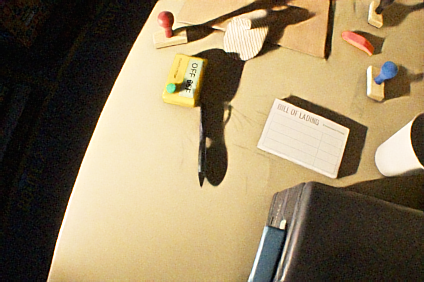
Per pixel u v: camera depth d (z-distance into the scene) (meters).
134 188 0.413
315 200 0.245
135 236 0.393
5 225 1.240
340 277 0.225
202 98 0.452
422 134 0.361
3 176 1.297
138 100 0.452
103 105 1.425
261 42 0.464
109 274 0.376
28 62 1.519
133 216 0.401
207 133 0.436
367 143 0.430
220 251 0.388
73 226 0.395
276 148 0.416
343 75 0.465
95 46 1.532
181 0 0.511
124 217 0.401
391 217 0.239
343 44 0.484
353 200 0.244
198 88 0.431
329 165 0.409
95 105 1.425
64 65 1.501
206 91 0.455
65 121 1.402
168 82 0.434
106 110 0.447
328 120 0.429
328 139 0.420
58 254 0.382
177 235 0.394
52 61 1.513
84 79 1.471
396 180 0.413
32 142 1.370
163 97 0.430
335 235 0.236
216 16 0.493
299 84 0.459
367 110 0.447
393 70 0.386
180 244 0.391
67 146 1.364
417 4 0.522
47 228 1.244
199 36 0.486
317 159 0.412
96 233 0.393
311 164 0.410
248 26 0.461
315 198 0.246
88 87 1.456
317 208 0.243
